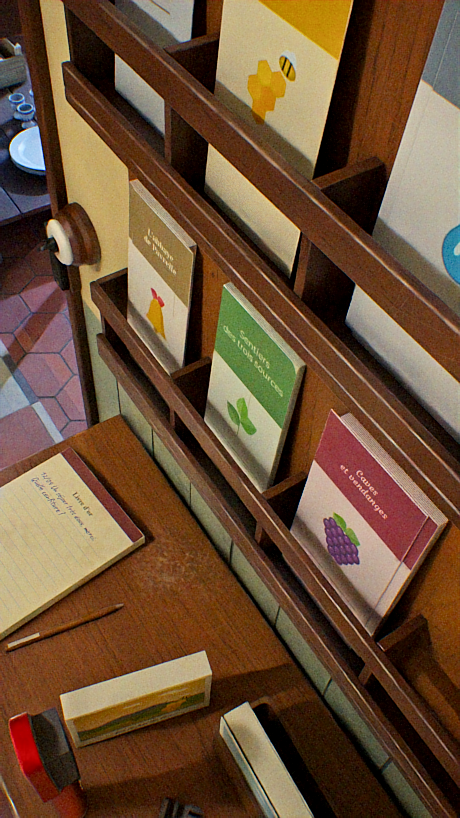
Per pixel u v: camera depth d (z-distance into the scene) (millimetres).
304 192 381
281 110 424
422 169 359
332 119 418
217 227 477
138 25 533
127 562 959
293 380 567
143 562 960
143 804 797
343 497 563
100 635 902
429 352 349
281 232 467
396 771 782
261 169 405
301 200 386
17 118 2664
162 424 753
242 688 872
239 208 497
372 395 405
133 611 921
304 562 589
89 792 801
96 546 953
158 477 1035
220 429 708
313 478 590
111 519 976
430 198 362
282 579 660
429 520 487
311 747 837
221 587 944
